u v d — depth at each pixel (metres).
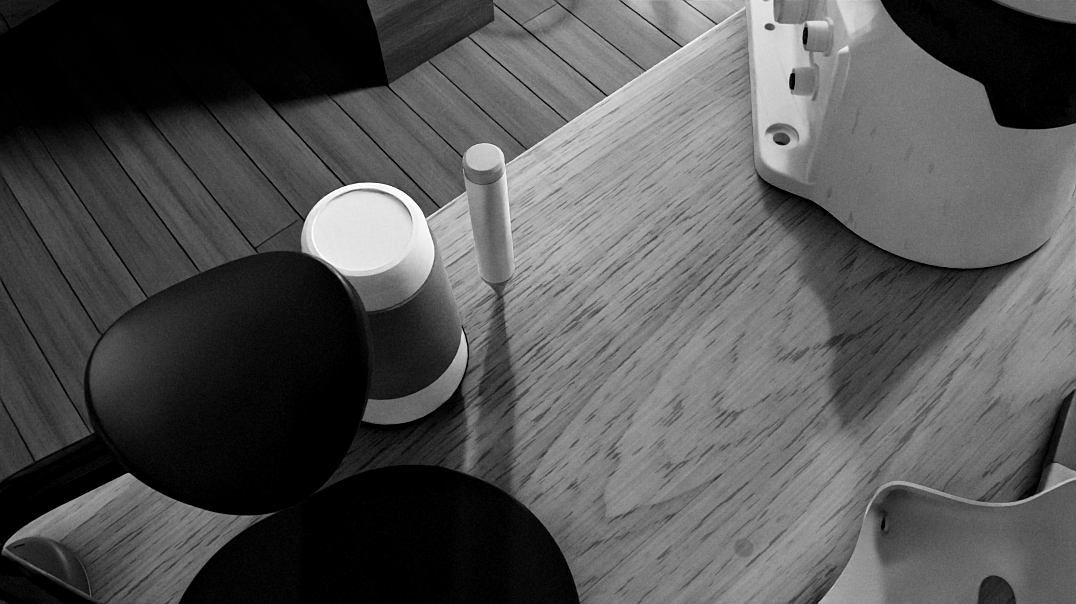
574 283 0.436
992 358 0.409
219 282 0.169
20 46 1.605
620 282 0.435
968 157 0.384
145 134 1.484
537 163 0.471
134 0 1.648
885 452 0.389
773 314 0.424
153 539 0.382
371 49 1.480
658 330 0.422
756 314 0.425
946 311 0.422
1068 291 0.424
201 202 1.410
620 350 0.418
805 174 0.449
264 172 1.434
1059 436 0.378
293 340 0.157
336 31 1.565
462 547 0.362
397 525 0.367
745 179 0.462
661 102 0.489
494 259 0.395
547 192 0.462
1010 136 0.369
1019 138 0.370
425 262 0.329
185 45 1.581
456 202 0.461
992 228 0.413
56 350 1.291
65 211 1.414
